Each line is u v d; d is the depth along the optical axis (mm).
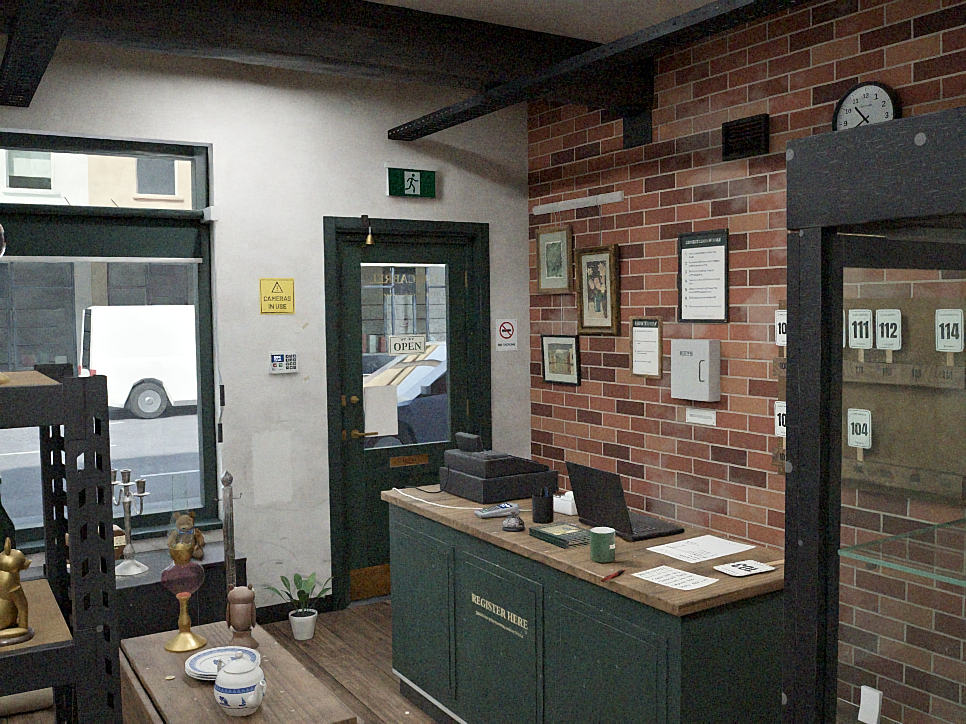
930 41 3406
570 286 5355
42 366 1551
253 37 3609
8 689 1218
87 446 1260
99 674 1279
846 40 3721
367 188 5155
